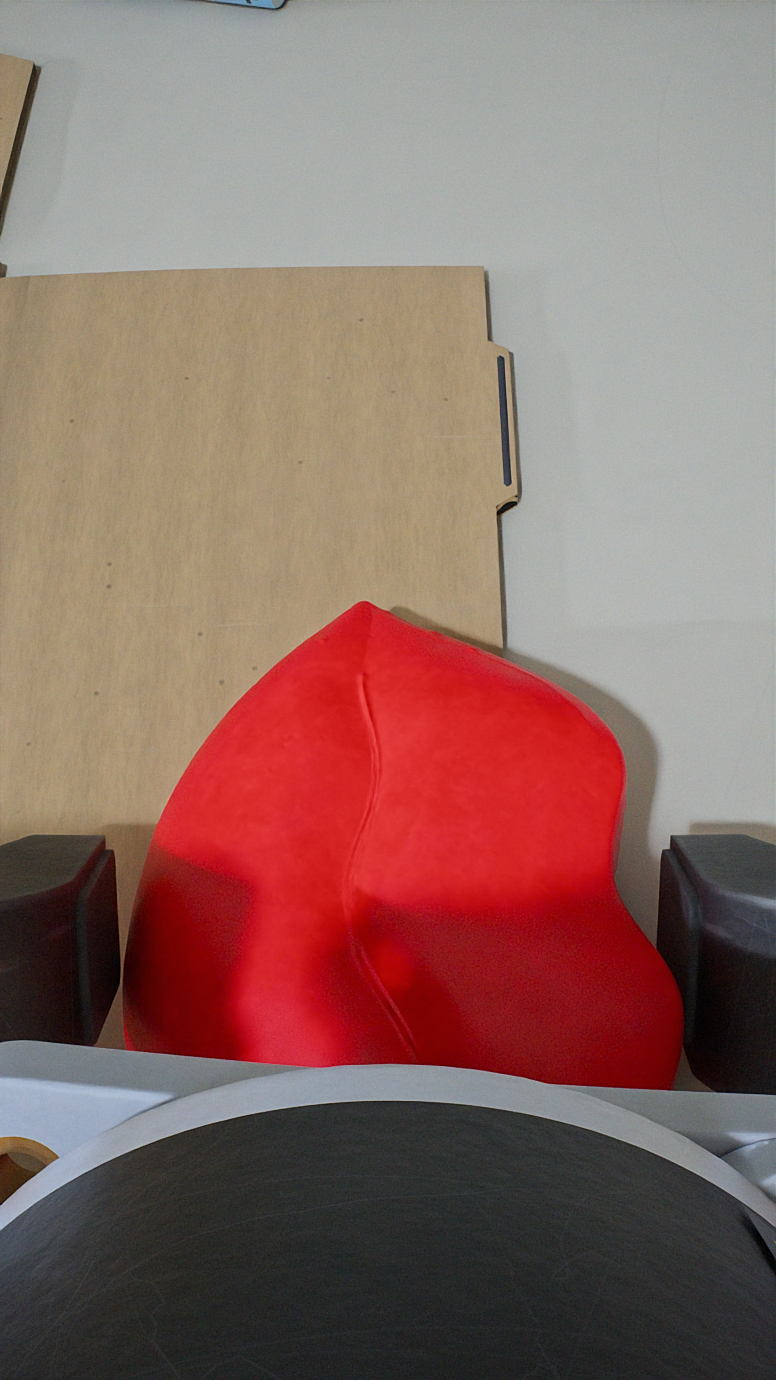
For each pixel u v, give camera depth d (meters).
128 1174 0.074
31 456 0.230
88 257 0.257
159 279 0.249
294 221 0.259
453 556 0.217
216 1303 0.060
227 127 0.273
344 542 0.219
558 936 0.160
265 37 0.287
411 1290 0.060
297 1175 0.069
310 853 0.167
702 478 0.227
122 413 0.234
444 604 0.213
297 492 0.224
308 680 0.183
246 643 0.211
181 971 0.164
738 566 0.218
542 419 0.234
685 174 0.262
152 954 0.169
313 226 0.258
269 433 0.230
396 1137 0.072
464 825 0.165
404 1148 0.071
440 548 0.218
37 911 0.154
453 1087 0.078
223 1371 0.056
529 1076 0.153
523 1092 0.078
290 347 0.239
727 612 0.214
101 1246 0.068
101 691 0.208
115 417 0.233
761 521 0.222
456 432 0.229
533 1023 0.154
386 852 0.165
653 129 0.269
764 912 0.153
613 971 0.158
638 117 0.271
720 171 0.262
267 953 0.160
